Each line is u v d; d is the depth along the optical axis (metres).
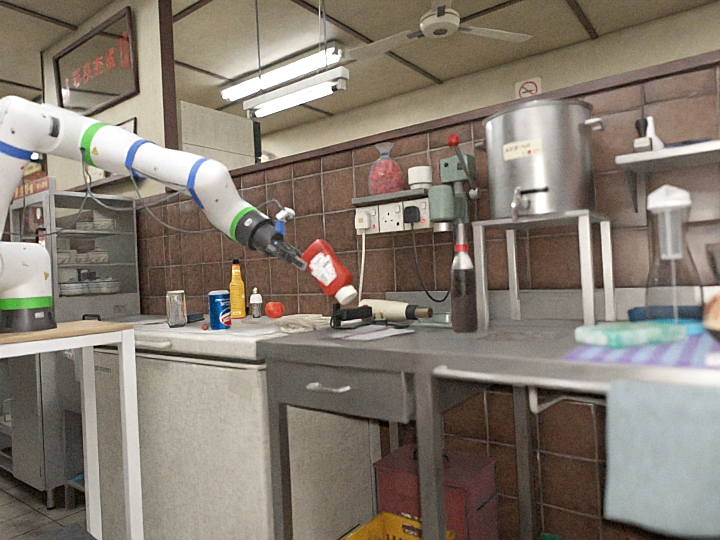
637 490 0.710
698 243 1.220
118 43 2.754
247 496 1.348
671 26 3.311
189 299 2.462
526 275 1.472
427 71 4.057
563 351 0.908
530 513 1.422
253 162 3.077
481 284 1.260
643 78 1.271
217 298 1.500
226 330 1.515
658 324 0.949
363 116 4.821
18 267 1.371
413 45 3.570
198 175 1.242
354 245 1.847
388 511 1.468
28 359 2.320
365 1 2.955
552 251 1.426
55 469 2.315
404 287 1.723
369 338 1.176
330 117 5.066
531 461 1.439
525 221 1.190
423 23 2.681
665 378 0.736
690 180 1.226
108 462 1.795
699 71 1.211
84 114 3.004
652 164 1.173
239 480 1.366
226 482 1.400
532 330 1.208
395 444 1.690
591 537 1.382
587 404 1.380
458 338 1.136
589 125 1.201
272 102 2.501
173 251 2.534
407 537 1.415
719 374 0.697
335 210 1.899
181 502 1.532
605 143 1.337
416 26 3.292
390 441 1.702
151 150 1.299
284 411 1.272
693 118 1.220
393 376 1.028
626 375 0.767
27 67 3.616
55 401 2.328
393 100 4.614
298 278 2.020
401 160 1.718
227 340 1.376
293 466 1.397
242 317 1.923
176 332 1.569
